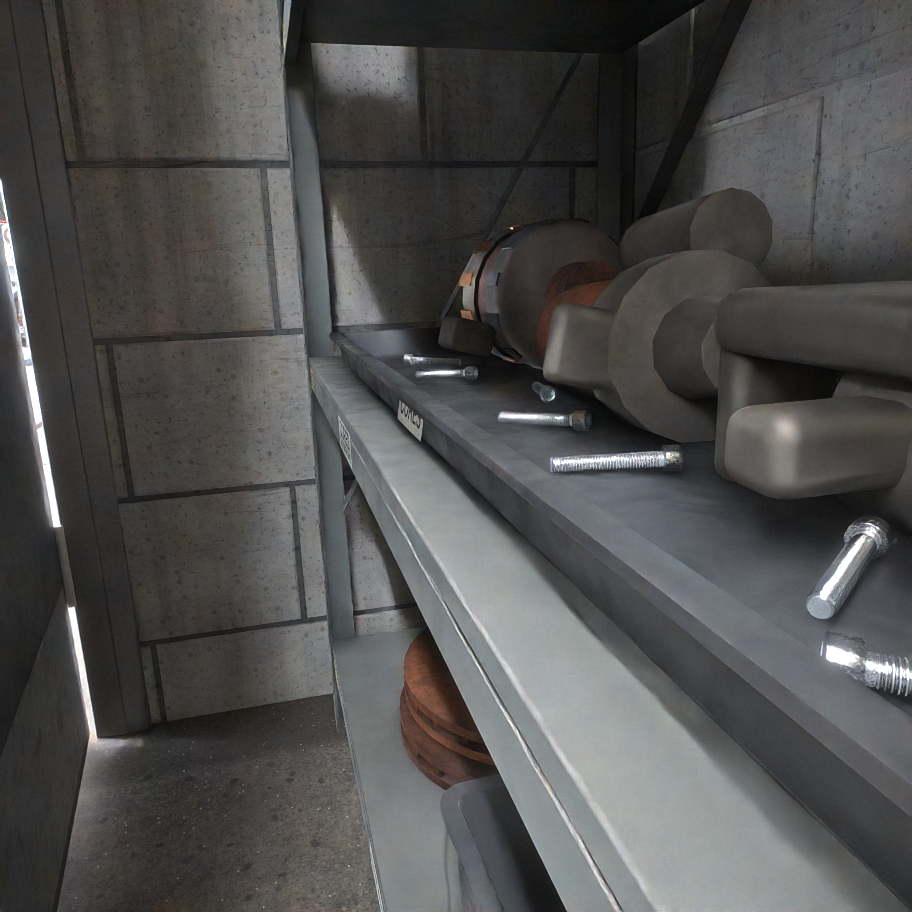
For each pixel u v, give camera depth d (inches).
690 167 31.34
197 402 36.50
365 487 16.66
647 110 34.28
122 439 36.16
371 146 35.83
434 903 22.16
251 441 37.59
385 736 30.27
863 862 4.40
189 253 34.86
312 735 38.24
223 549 38.48
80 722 35.91
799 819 4.94
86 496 35.71
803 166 24.95
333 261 36.60
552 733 5.96
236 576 38.99
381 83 35.29
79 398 34.64
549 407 19.20
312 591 40.24
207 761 36.47
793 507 10.72
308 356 33.65
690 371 13.02
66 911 28.01
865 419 8.21
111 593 37.06
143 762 36.58
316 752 36.86
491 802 19.11
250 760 36.43
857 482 8.32
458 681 8.94
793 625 7.25
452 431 11.10
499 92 36.74
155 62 32.75
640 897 4.51
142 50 32.52
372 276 37.24
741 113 27.96
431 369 27.70
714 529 9.95
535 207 38.52
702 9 29.56
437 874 23.22
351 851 30.43
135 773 35.78
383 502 13.98
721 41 27.78
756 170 27.29
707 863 4.61
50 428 34.61
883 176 21.88
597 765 5.55
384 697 33.07
